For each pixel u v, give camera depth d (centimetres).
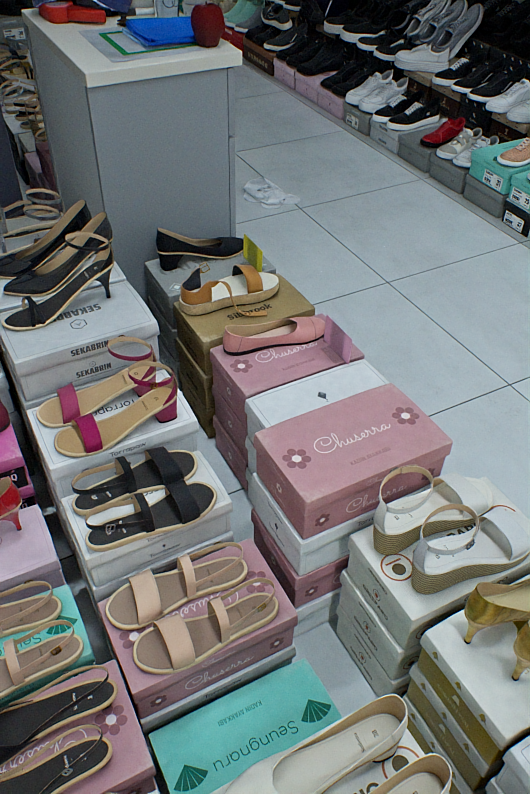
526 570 120.4
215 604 115.3
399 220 274.2
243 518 164.9
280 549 132.5
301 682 124.6
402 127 314.1
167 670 113.7
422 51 334.1
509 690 102.1
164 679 113.7
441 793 82.4
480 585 101.0
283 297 176.1
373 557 118.6
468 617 101.1
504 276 245.1
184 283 169.0
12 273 159.6
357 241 261.7
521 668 100.2
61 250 170.1
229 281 175.4
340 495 116.8
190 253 184.0
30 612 119.4
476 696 101.2
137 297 155.8
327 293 235.7
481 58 329.6
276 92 378.3
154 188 179.4
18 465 141.4
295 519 120.9
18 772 101.2
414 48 336.6
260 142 328.3
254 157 315.8
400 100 321.4
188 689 120.7
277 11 399.8
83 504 129.2
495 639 108.0
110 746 102.1
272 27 398.4
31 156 261.0
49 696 108.4
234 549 132.3
